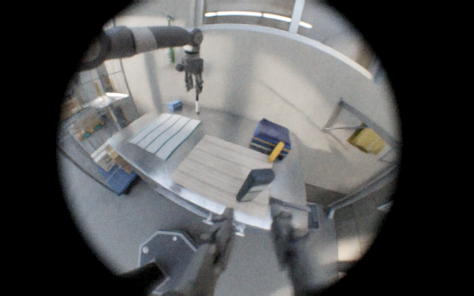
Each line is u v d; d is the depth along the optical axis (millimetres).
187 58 294
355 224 543
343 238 587
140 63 558
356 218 566
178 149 390
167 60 477
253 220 239
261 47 353
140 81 685
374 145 273
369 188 473
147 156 340
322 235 733
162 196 951
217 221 90
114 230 537
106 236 458
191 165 341
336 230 736
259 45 349
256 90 506
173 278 329
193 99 670
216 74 510
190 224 809
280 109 526
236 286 442
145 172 292
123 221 636
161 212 829
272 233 94
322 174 703
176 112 607
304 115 491
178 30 177
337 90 331
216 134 486
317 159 634
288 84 425
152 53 487
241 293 395
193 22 346
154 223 732
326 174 686
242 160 385
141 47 140
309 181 813
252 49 372
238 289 422
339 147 502
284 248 54
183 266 404
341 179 650
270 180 168
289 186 325
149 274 250
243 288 429
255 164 378
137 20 308
